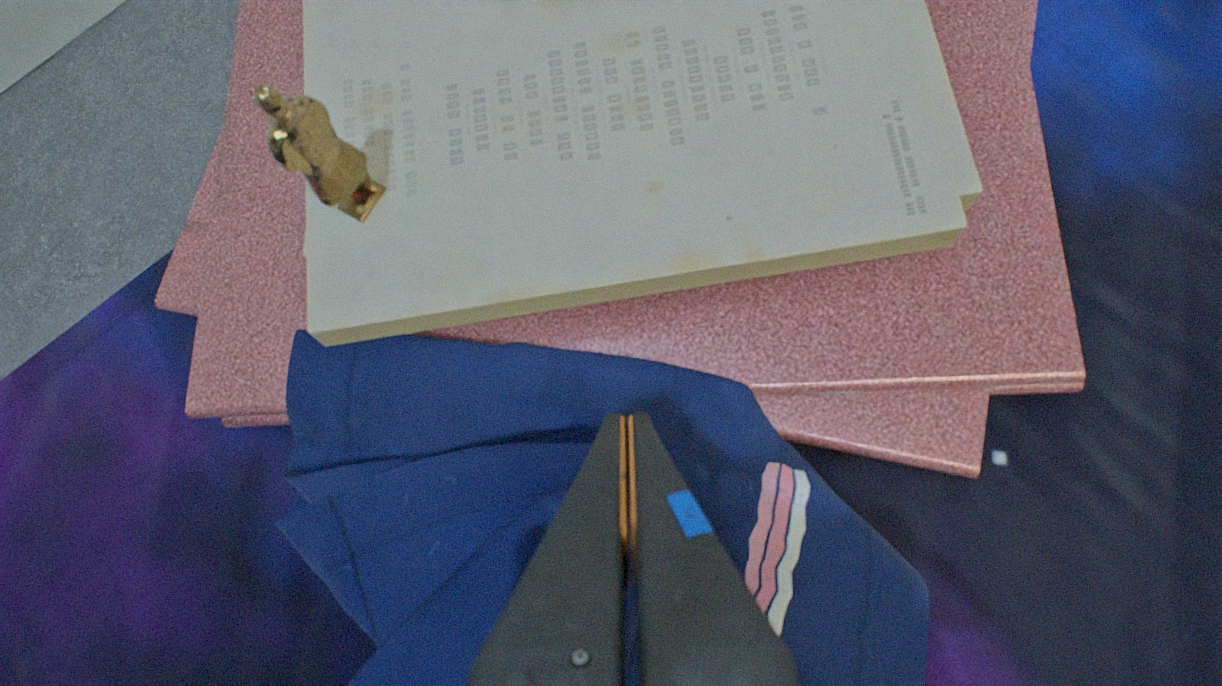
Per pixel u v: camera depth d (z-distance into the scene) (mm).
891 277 256
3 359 316
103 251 323
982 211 258
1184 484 247
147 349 307
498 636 138
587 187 241
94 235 325
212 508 287
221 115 332
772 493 237
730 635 135
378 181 251
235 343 280
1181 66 282
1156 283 264
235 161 301
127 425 300
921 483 257
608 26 255
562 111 249
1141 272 265
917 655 237
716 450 240
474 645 245
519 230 240
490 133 250
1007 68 270
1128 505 247
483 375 258
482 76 256
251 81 310
